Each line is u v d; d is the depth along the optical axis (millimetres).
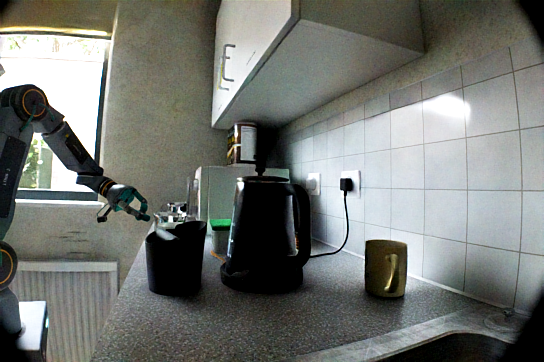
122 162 1336
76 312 1138
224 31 1192
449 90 513
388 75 694
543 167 345
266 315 407
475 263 446
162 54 1423
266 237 515
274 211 527
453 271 487
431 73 566
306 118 1138
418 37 575
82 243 1254
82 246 1253
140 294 463
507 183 402
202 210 982
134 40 1377
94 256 1268
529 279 349
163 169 1399
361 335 346
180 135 1435
